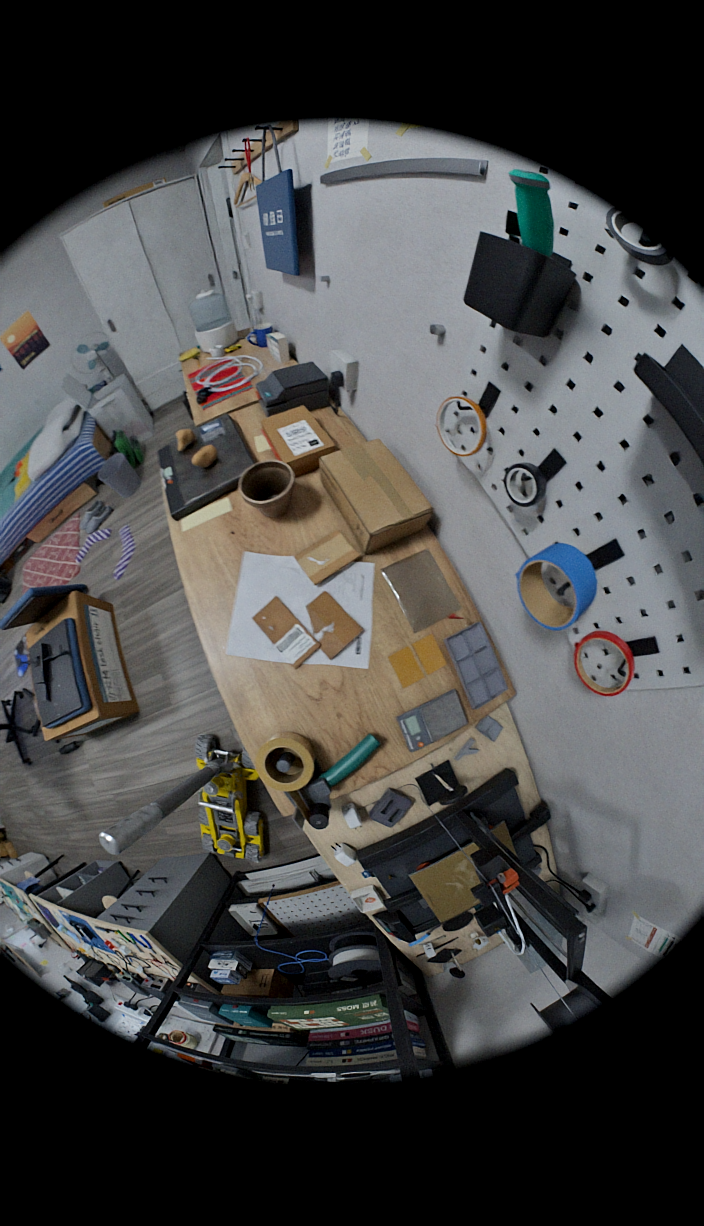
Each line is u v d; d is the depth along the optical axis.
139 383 1.404
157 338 1.146
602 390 0.120
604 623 0.238
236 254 0.748
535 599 0.283
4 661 1.241
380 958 0.316
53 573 1.422
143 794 1.100
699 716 0.100
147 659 1.295
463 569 0.560
